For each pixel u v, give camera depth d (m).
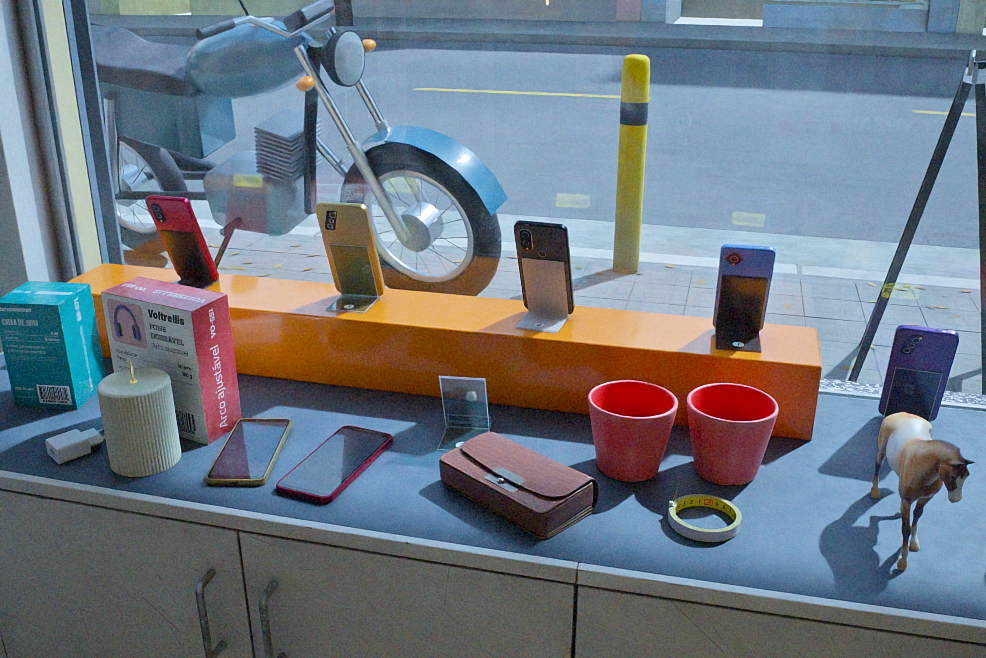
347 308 1.407
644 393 1.206
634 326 1.343
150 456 1.168
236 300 1.438
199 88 3.064
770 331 1.327
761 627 0.978
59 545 1.195
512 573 1.029
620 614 1.016
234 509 1.108
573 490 1.068
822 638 0.965
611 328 1.336
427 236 3.083
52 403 1.342
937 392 1.262
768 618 0.972
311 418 1.320
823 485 1.158
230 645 1.184
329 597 1.111
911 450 0.993
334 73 2.836
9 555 1.227
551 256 1.305
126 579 1.187
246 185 3.214
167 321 1.202
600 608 1.019
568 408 1.332
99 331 1.490
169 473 1.181
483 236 2.984
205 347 1.211
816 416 1.326
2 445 1.243
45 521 1.185
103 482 1.160
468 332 1.327
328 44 2.819
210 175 3.284
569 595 1.023
